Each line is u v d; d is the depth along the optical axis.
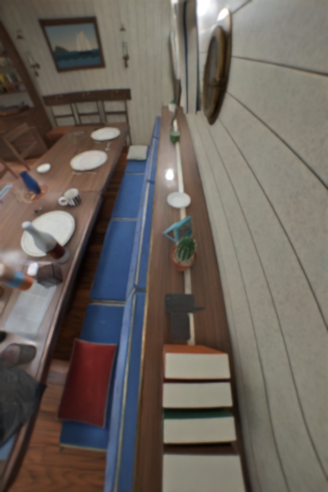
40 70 1.904
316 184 0.181
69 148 1.435
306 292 0.197
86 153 1.331
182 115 1.467
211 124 0.646
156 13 1.483
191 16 0.510
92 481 0.712
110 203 2.023
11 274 0.559
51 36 1.612
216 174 0.613
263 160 0.299
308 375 0.177
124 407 0.384
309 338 0.184
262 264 0.309
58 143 1.516
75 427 0.584
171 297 0.482
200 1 0.670
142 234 0.728
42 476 0.720
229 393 0.223
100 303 0.926
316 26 0.157
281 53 0.213
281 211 0.253
